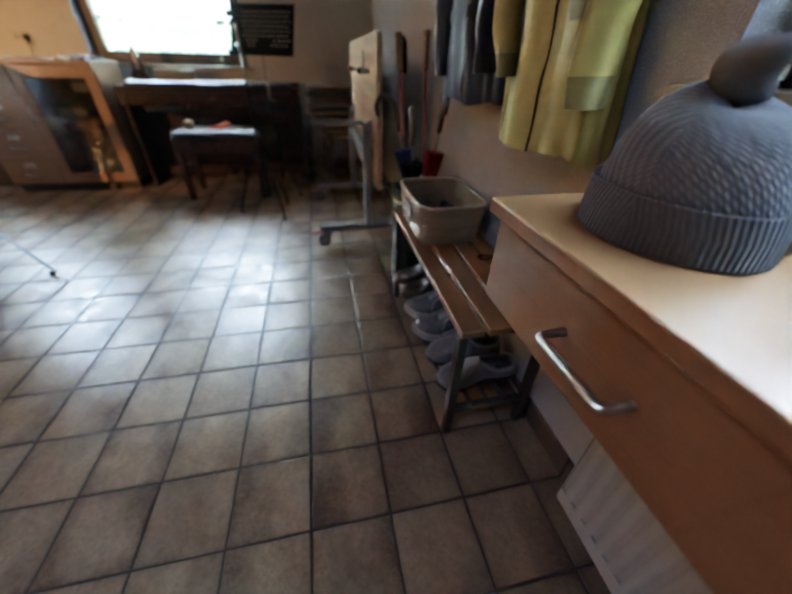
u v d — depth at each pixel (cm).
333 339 141.9
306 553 80.1
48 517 84.9
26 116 250.2
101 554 78.9
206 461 97.7
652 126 31.3
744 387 19.3
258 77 314.4
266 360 131.0
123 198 273.9
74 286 169.0
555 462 98.1
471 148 133.3
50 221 233.0
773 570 19.7
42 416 108.3
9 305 155.1
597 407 27.6
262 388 119.8
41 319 147.6
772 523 19.5
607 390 30.8
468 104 108.4
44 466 95.3
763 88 27.7
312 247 211.1
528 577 77.5
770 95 28.3
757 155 26.4
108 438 103.0
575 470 72.8
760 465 19.8
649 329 24.7
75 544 80.4
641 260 31.6
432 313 131.9
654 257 31.5
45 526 83.3
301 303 162.3
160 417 109.2
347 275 184.8
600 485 65.2
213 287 171.9
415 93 199.1
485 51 92.5
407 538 83.2
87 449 99.7
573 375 30.2
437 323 121.4
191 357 131.3
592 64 56.9
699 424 23.0
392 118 265.7
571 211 41.9
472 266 106.0
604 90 58.3
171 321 149.1
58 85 247.1
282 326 148.0
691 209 28.7
